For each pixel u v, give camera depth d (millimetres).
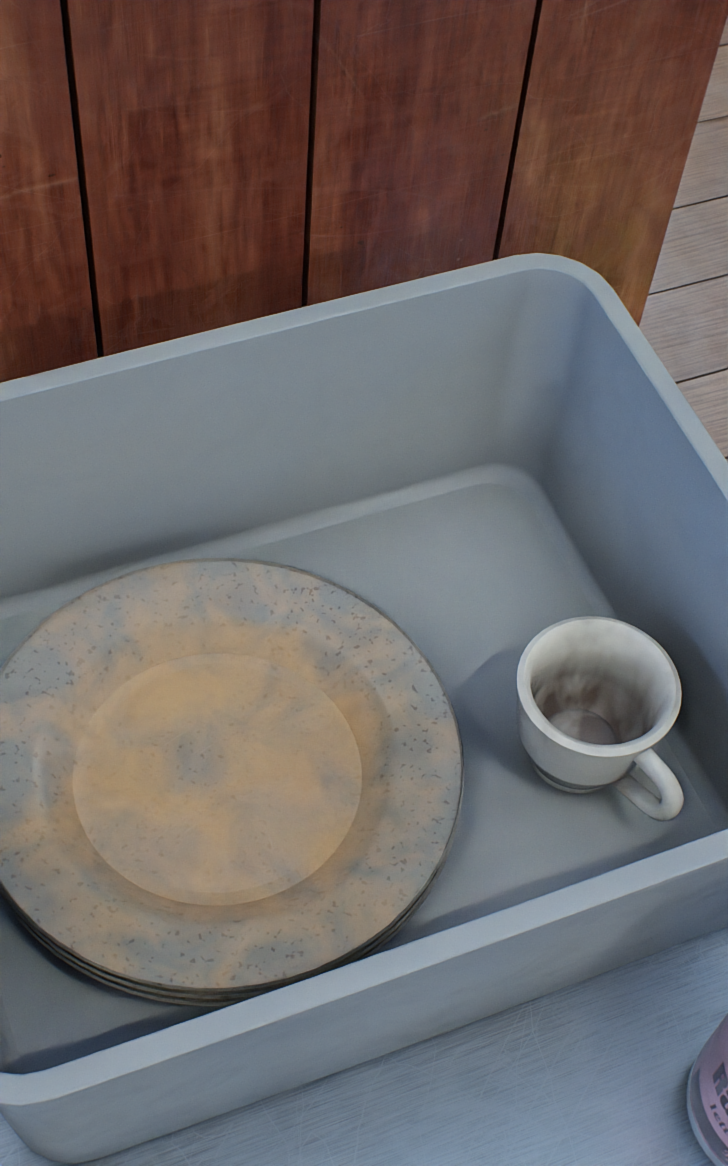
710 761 674
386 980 496
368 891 611
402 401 706
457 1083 609
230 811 639
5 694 648
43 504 670
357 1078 608
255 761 652
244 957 593
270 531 739
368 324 660
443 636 715
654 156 766
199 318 739
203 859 627
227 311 742
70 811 633
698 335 1980
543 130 724
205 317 740
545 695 678
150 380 637
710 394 1928
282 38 628
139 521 702
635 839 665
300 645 675
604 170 761
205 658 677
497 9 656
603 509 706
